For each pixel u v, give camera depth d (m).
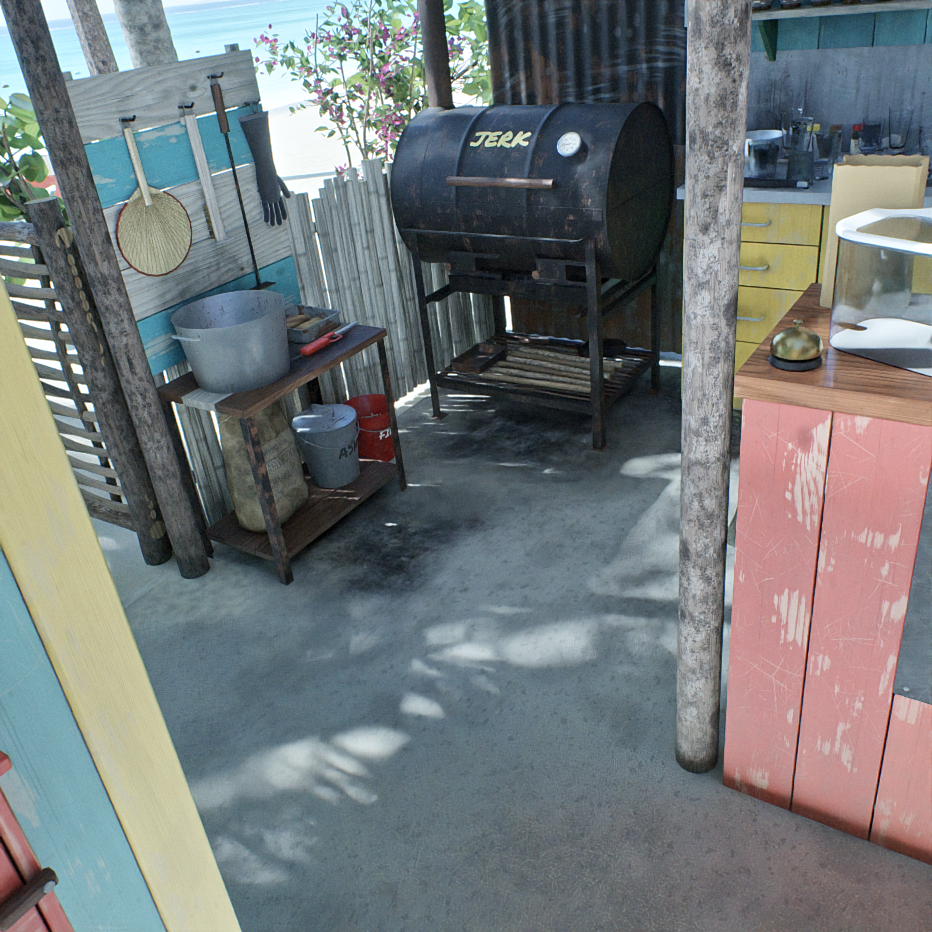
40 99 2.096
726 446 1.548
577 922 1.655
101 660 0.730
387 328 3.553
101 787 0.755
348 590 2.635
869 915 1.610
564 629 2.383
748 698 1.739
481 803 1.913
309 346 2.707
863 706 1.599
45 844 0.718
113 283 2.326
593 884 1.719
